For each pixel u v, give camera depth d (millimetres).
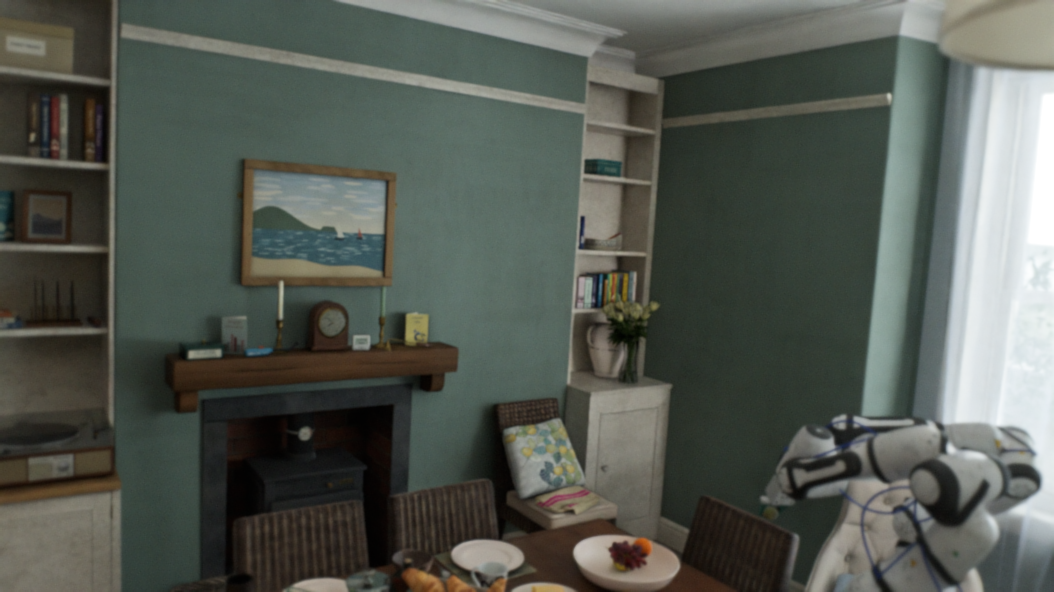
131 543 3029
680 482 4350
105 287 3011
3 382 2964
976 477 1489
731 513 2573
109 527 2782
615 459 4225
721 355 4096
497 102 3770
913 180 3386
